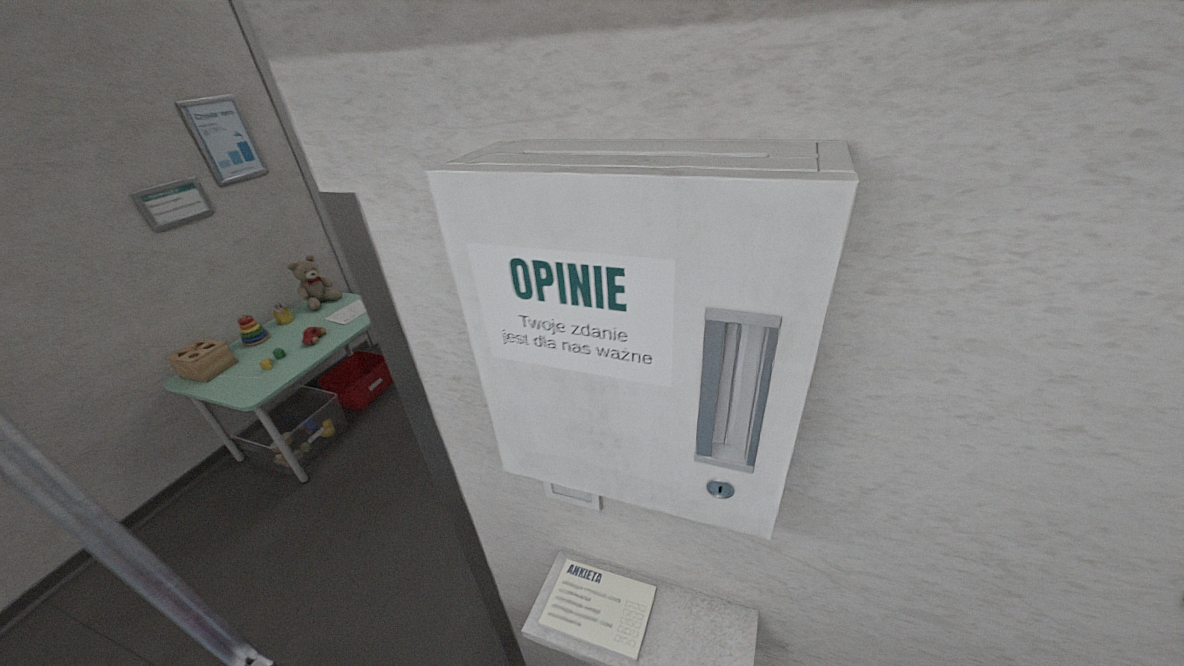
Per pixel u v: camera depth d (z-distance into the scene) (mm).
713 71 308
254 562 1788
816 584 565
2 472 440
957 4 252
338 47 393
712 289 288
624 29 313
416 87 389
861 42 274
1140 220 274
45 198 1591
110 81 1697
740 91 309
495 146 362
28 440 451
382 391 2609
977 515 429
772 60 294
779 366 301
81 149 1654
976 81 266
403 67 383
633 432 383
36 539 1694
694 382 333
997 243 306
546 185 288
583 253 305
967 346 348
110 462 1859
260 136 2195
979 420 377
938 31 260
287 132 2297
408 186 449
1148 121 251
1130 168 264
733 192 251
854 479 456
